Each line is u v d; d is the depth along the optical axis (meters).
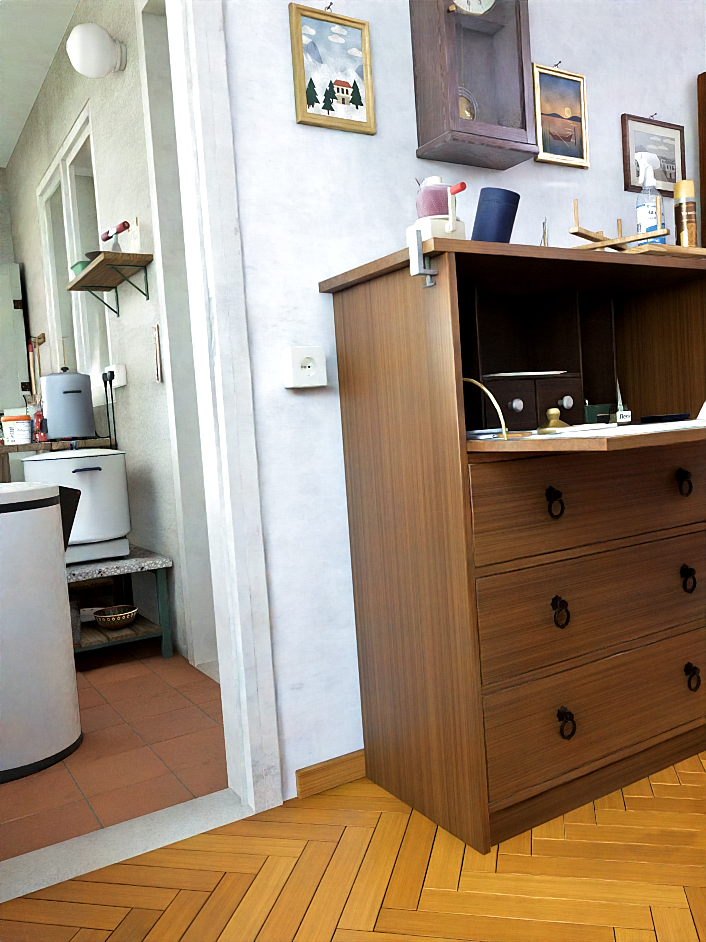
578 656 1.526
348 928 1.228
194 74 1.535
